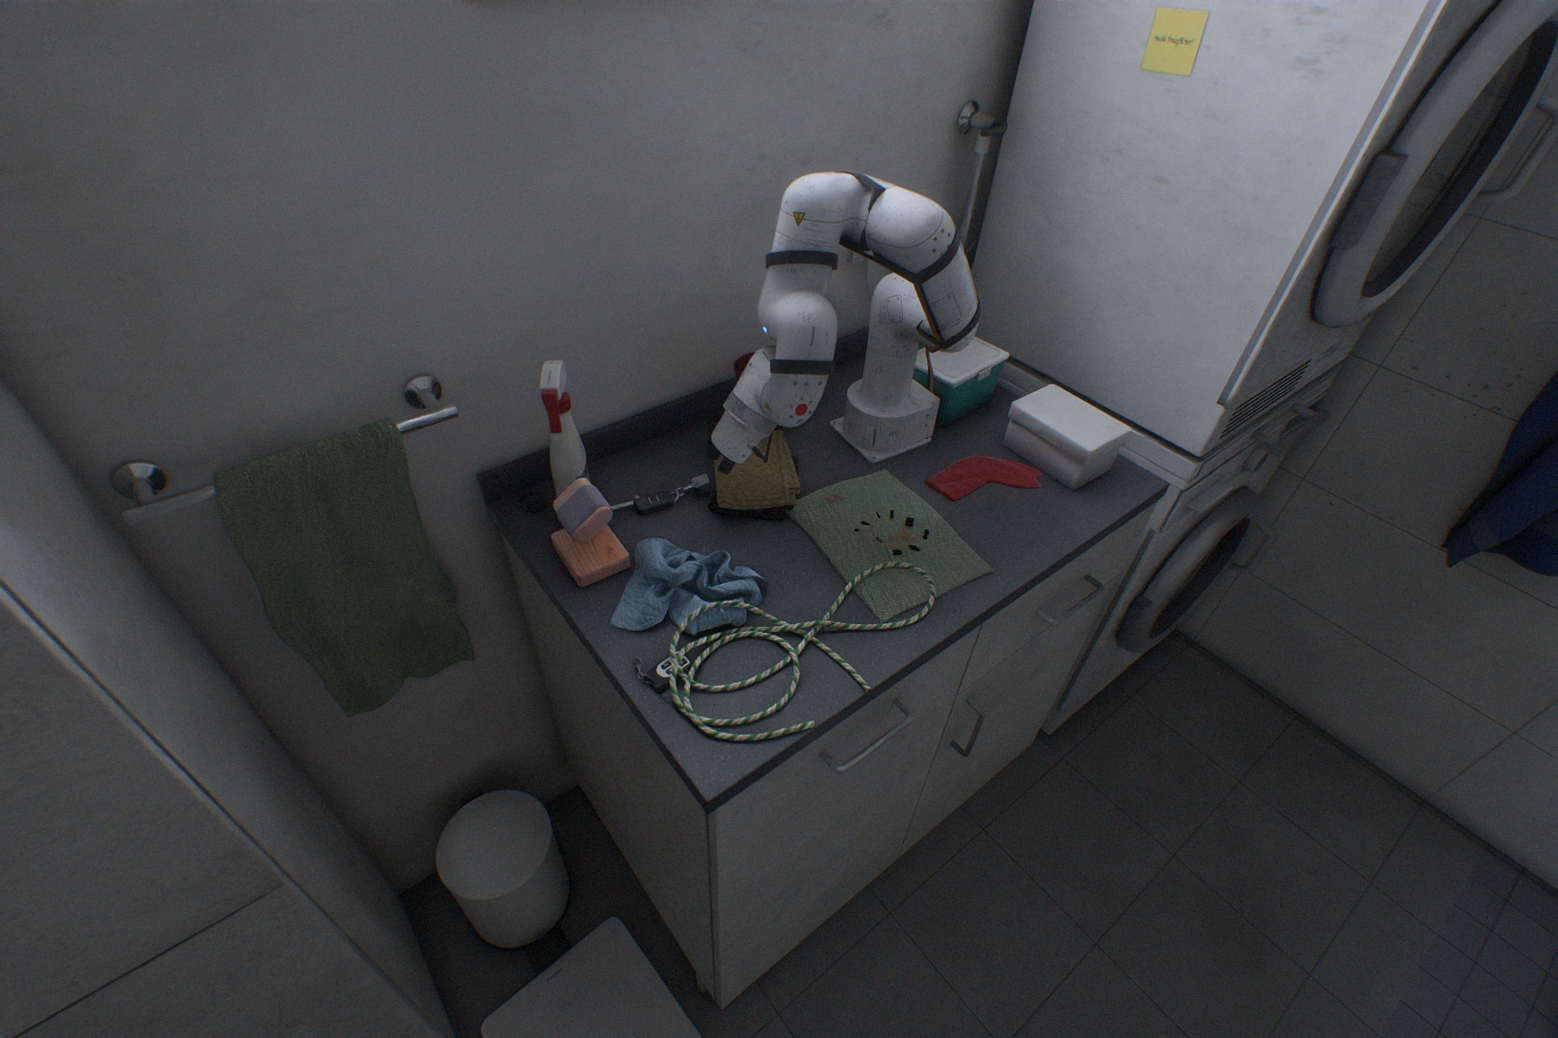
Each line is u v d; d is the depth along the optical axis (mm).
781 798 925
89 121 648
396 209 835
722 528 1099
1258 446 1479
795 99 1075
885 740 935
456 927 1515
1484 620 1557
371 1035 1104
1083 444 1144
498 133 856
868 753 922
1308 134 980
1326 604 1801
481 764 1485
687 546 1069
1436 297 1411
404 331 916
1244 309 1125
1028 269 1391
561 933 1481
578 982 1430
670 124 979
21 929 642
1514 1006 1477
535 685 1451
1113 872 1645
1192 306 1184
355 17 720
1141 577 1507
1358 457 1622
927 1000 1451
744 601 978
